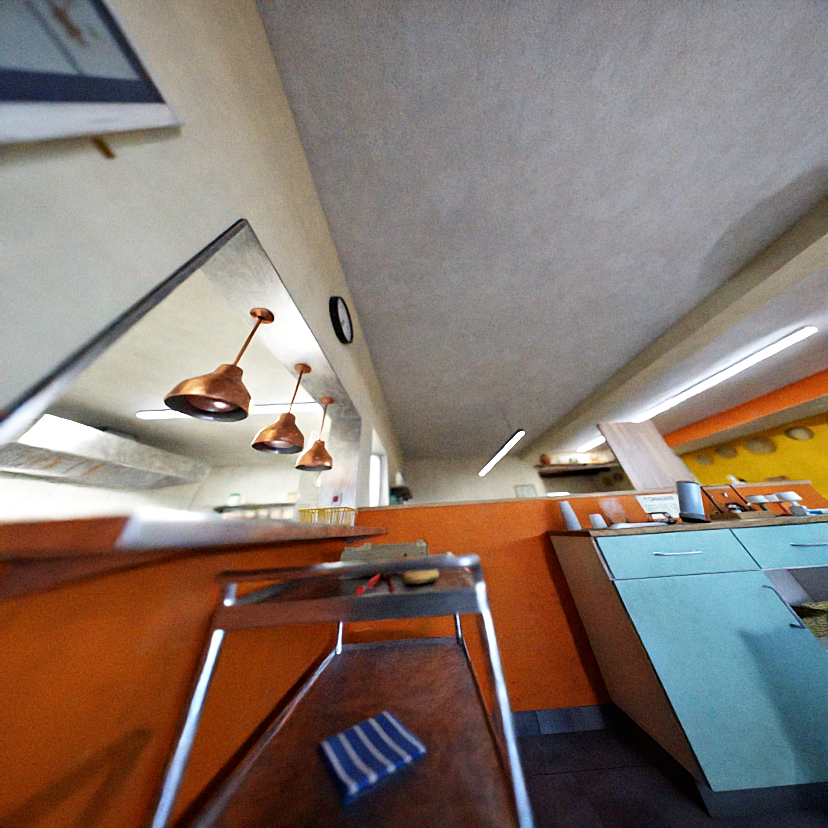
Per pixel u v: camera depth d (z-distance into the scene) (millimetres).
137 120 398
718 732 737
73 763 280
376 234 1556
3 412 258
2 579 242
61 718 275
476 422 4426
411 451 5791
